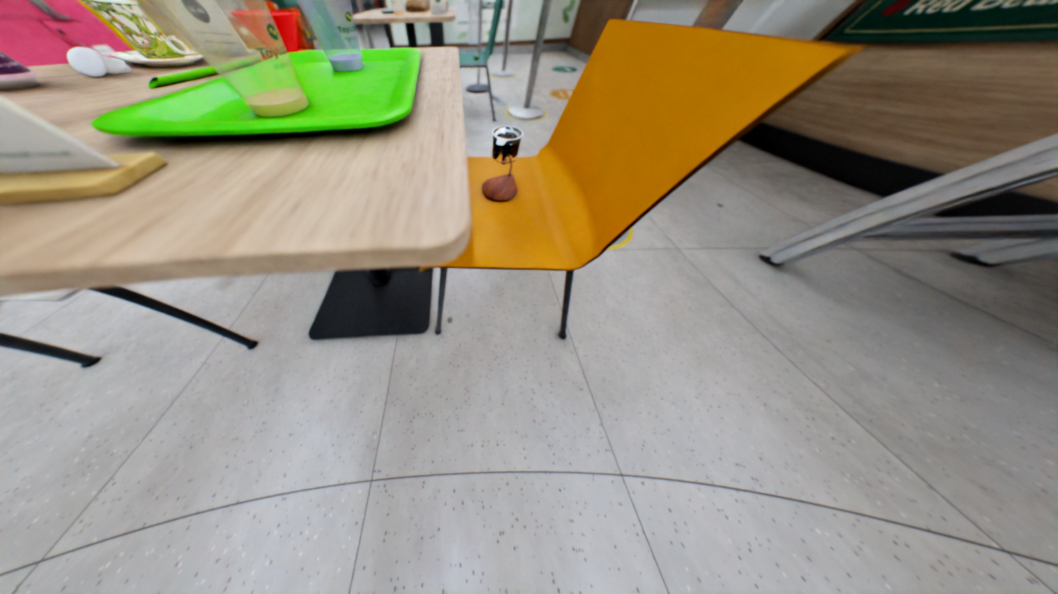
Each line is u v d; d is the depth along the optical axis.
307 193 0.182
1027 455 0.640
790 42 0.229
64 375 0.753
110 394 0.708
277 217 0.163
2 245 0.154
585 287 0.863
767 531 0.527
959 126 1.079
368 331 0.757
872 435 0.630
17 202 0.179
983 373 0.732
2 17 1.546
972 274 0.922
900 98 1.163
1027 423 0.675
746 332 0.760
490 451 0.574
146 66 0.465
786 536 0.526
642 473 0.557
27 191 0.175
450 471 0.556
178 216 0.167
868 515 0.555
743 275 0.896
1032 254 0.891
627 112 0.416
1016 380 0.728
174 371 0.728
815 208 1.138
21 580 0.543
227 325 0.808
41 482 0.618
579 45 3.473
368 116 0.240
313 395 0.661
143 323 0.835
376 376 0.683
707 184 1.281
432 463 0.564
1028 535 0.571
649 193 0.324
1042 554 0.560
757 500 0.548
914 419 0.657
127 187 0.192
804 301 0.834
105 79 0.395
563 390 0.651
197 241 0.150
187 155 0.228
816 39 1.340
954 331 0.796
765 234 1.033
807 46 0.217
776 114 1.459
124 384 0.720
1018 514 0.585
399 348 0.732
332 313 0.803
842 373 0.704
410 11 1.592
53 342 0.820
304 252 0.142
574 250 0.452
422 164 0.208
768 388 0.670
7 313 0.900
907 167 1.142
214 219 0.164
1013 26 1.026
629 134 0.403
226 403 0.665
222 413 0.652
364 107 0.306
